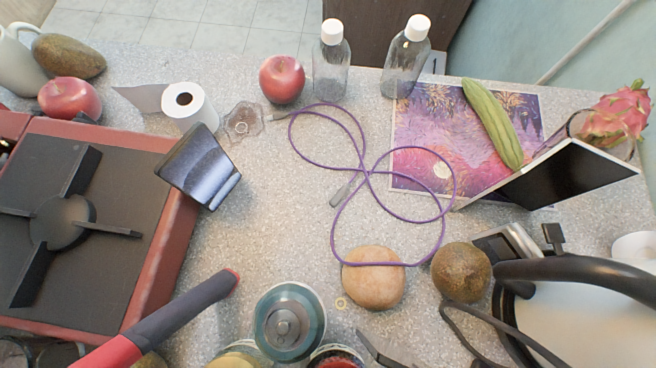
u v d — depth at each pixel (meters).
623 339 0.241
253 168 0.462
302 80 0.456
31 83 0.485
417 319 0.387
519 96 0.504
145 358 0.319
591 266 0.224
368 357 0.372
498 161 0.462
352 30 1.405
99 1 1.833
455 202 0.442
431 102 0.500
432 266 0.358
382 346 0.287
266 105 0.502
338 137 0.481
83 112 0.434
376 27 1.371
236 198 0.445
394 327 0.383
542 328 0.318
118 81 0.520
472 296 0.330
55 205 0.342
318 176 0.457
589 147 0.293
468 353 0.373
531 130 0.481
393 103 0.500
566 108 0.499
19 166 0.376
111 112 0.498
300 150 0.473
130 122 0.491
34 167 0.376
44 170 0.374
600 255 0.415
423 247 0.419
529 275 0.279
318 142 0.477
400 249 0.418
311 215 0.435
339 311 0.390
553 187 0.366
